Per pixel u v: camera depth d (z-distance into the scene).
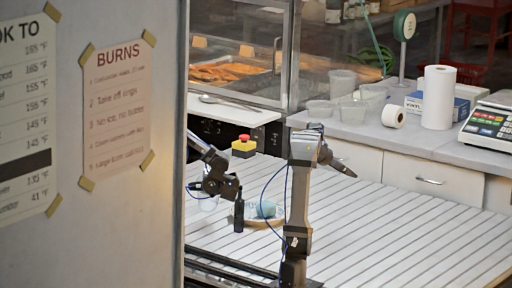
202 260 3.954
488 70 9.834
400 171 4.906
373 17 7.884
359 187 4.661
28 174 2.498
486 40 10.852
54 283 2.631
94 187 2.679
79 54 2.556
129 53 2.684
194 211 4.360
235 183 3.946
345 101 5.401
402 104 5.391
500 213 4.721
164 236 2.922
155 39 2.746
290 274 3.676
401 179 4.911
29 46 2.429
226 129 5.391
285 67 5.159
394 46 10.483
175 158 2.898
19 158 2.468
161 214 2.896
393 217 4.378
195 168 4.795
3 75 2.386
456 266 3.982
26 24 2.410
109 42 2.626
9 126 2.427
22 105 2.445
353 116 5.189
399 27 5.550
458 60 10.107
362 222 4.321
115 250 2.781
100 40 2.601
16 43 2.398
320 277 3.863
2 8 2.351
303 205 3.671
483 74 8.991
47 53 2.475
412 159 4.864
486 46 10.568
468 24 10.426
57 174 2.573
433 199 4.567
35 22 2.429
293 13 5.069
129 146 2.747
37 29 2.438
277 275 3.817
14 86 2.417
